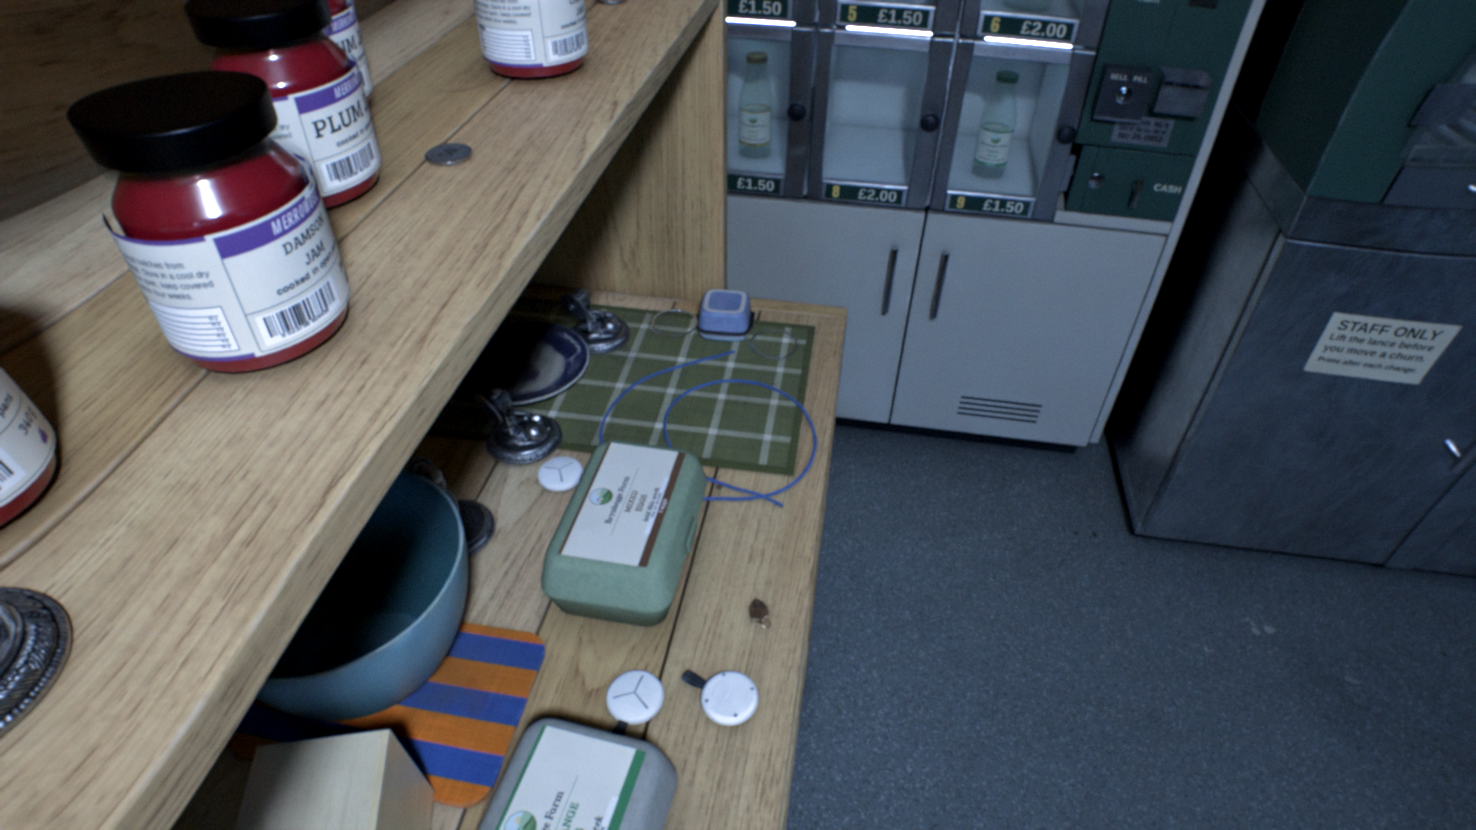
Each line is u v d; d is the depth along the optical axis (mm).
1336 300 1291
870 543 1806
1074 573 1755
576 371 869
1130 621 1665
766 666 631
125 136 250
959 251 1655
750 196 1657
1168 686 1553
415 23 649
